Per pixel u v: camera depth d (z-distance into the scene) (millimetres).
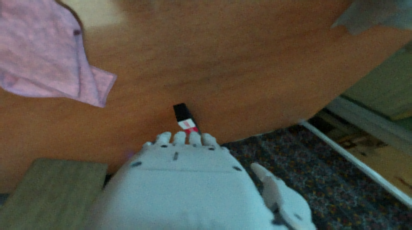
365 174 511
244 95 338
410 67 868
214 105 346
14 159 347
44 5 116
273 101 406
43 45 136
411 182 1440
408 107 952
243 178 59
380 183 469
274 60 254
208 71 239
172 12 150
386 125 1046
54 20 124
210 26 172
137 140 422
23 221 290
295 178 552
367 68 365
